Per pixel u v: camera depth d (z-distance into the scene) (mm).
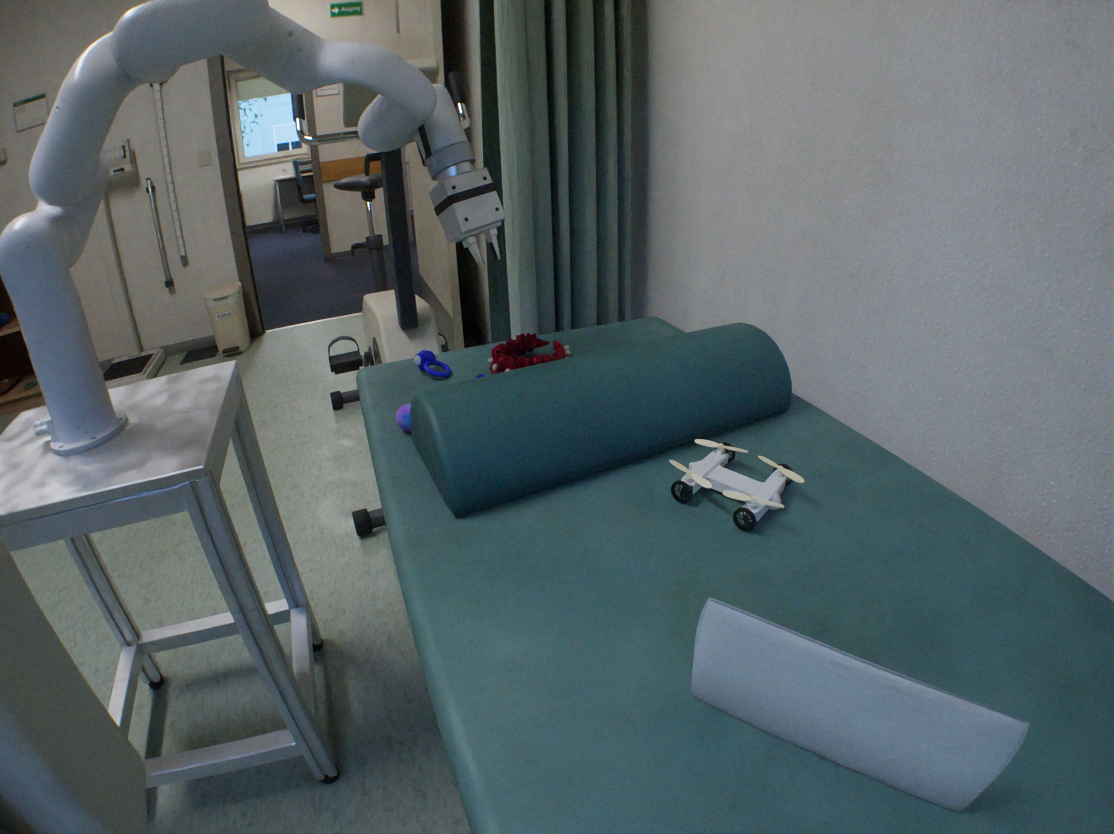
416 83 690
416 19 2270
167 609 1250
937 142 551
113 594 929
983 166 505
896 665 386
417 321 1442
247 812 821
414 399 631
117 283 2577
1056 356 474
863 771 309
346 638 1210
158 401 765
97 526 564
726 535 542
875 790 300
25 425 708
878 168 641
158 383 830
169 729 949
